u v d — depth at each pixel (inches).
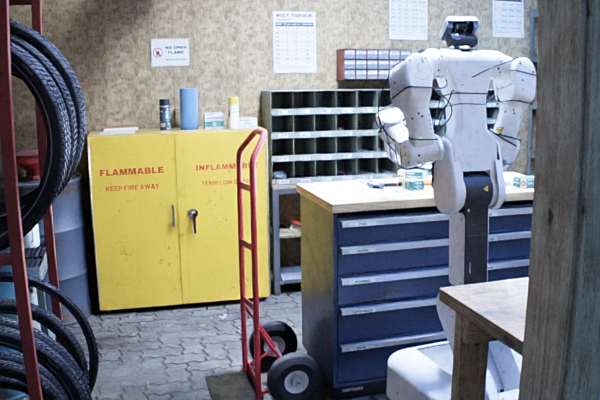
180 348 141.35
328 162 182.75
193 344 143.59
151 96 171.74
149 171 157.03
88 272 161.39
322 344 120.71
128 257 159.28
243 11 174.10
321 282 118.94
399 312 116.28
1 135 66.72
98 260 157.43
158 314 162.19
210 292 166.38
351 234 111.17
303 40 179.47
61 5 161.33
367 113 183.84
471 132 90.30
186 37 171.39
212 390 121.08
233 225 164.92
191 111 163.77
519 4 195.25
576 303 35.09
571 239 34.81
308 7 178.54
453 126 91.49
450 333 93.14
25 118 163.95
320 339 121.79
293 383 113.97
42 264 121.49
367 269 113.11
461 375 68.62
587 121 33.32
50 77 75.32
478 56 90.39
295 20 177.88
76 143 84.31
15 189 68.09
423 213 114.07
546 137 36.45
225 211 163.75
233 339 146.47
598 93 33.05
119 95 169.47
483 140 91.04
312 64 181.34
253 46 176.53
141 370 129.99
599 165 33.84
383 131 97.06
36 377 72.15
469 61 89.70
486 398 85.31
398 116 97.94
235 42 175.05
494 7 193.18
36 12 94.24
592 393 36.64
